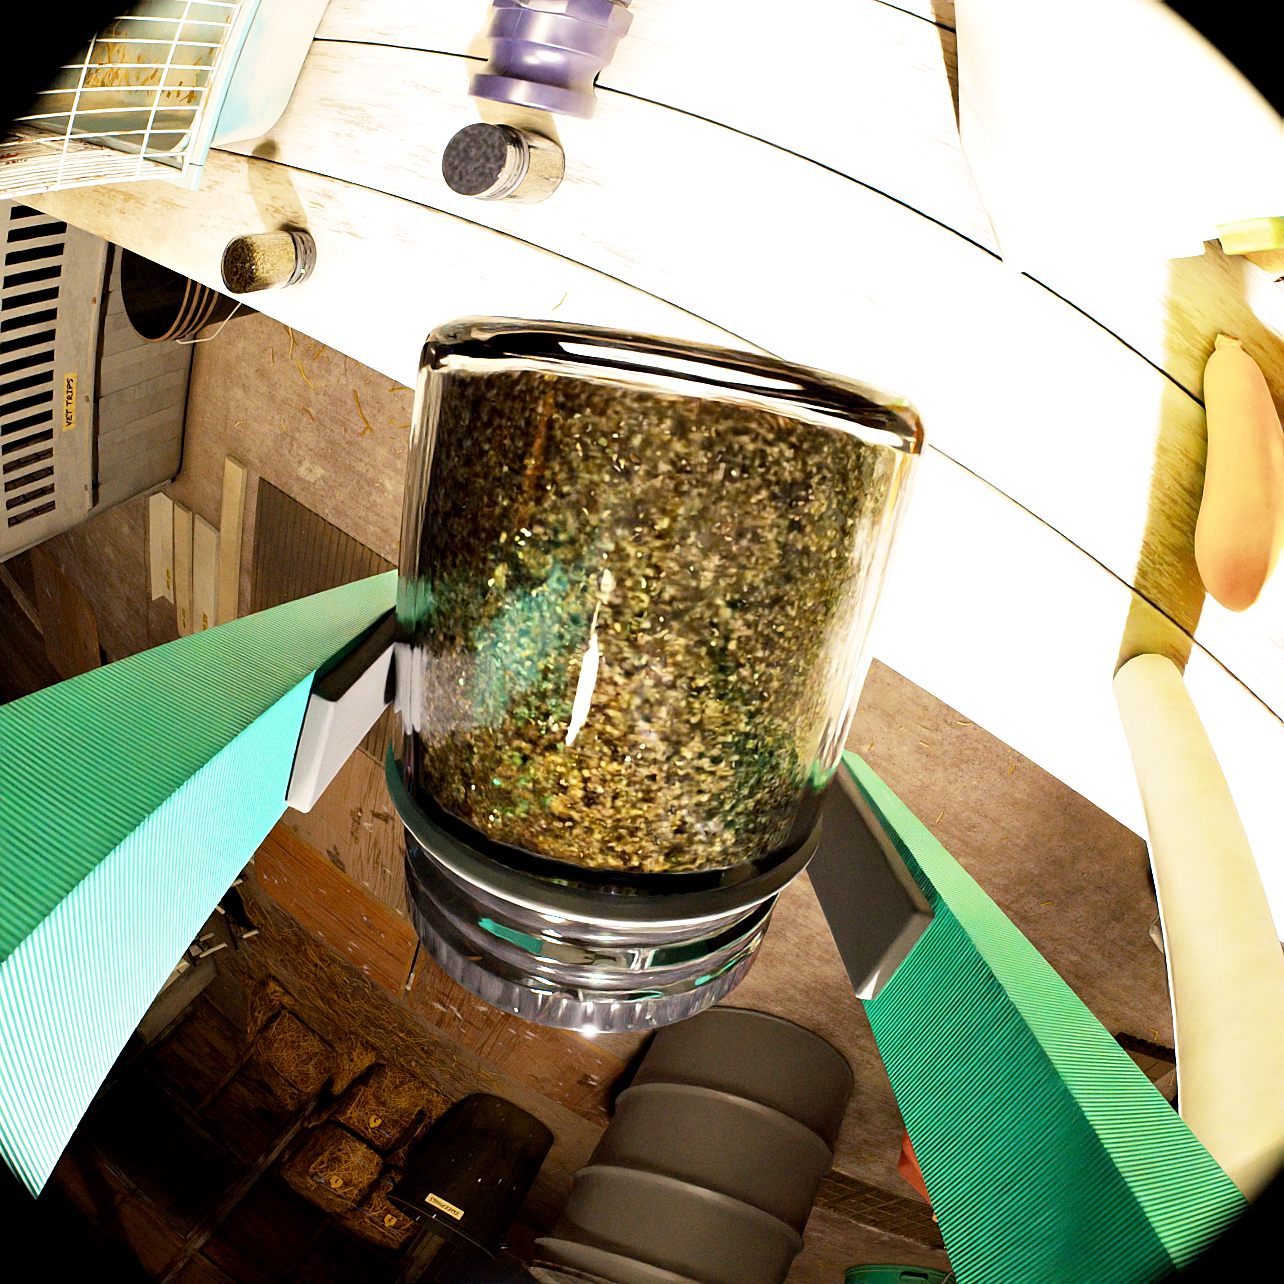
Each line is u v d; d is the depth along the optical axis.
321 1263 3.250
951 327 0.286
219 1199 3.229
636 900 0.051
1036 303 0.264
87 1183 2.791
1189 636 0.296
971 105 0.157
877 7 0.221
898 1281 2.331
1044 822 1.216
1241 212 0.078
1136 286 0.239
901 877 0.055
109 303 1.161
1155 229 0.124
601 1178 1.404
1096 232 0.098
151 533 1.882
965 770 1.240
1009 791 1.221
